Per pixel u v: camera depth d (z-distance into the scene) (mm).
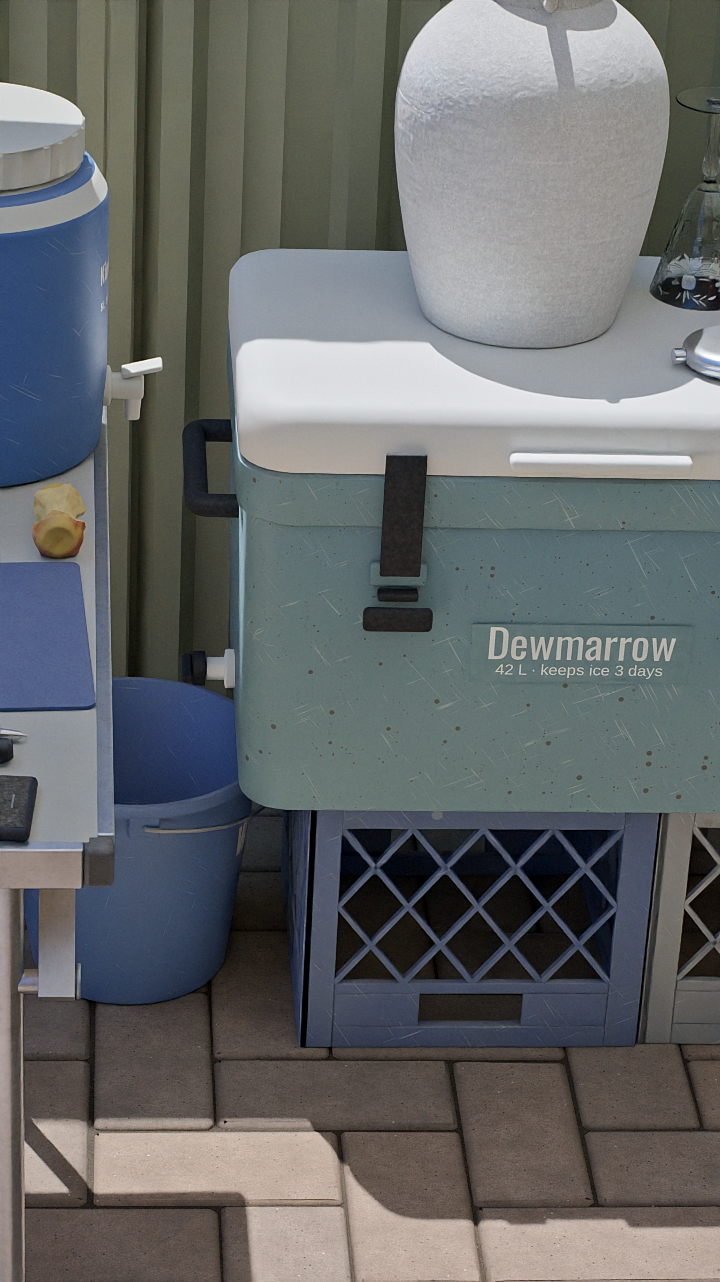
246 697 2921
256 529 2828
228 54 3194
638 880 3047
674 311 3002
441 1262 2825
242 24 3180
